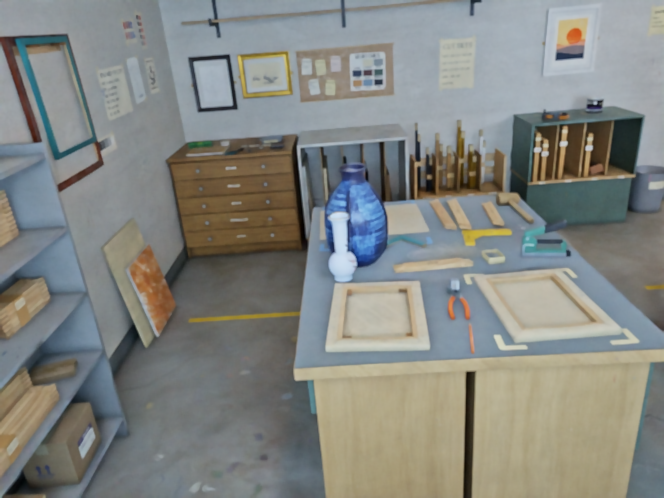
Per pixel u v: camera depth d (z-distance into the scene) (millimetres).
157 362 3154
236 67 4545
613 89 4585
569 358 1460
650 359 1458
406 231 2352
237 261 4426
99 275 3006
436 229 2350
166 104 4352
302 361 1512
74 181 2714
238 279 4106
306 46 4471
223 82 4582
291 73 4557
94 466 2270
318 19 4387
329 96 4619
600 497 1703
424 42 4448
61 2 2816
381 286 1856
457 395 1553
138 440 2562
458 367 1477
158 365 3125
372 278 1958
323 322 1699
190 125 4747
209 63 4520
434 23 4390
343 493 1714
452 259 2012
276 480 2269
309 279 1991
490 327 1598
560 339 1515
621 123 4502
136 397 2866
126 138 3507
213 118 4719
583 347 1473
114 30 3449
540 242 1994
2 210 2021
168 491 2265
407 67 4528
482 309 1697
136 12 3846
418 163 4762
